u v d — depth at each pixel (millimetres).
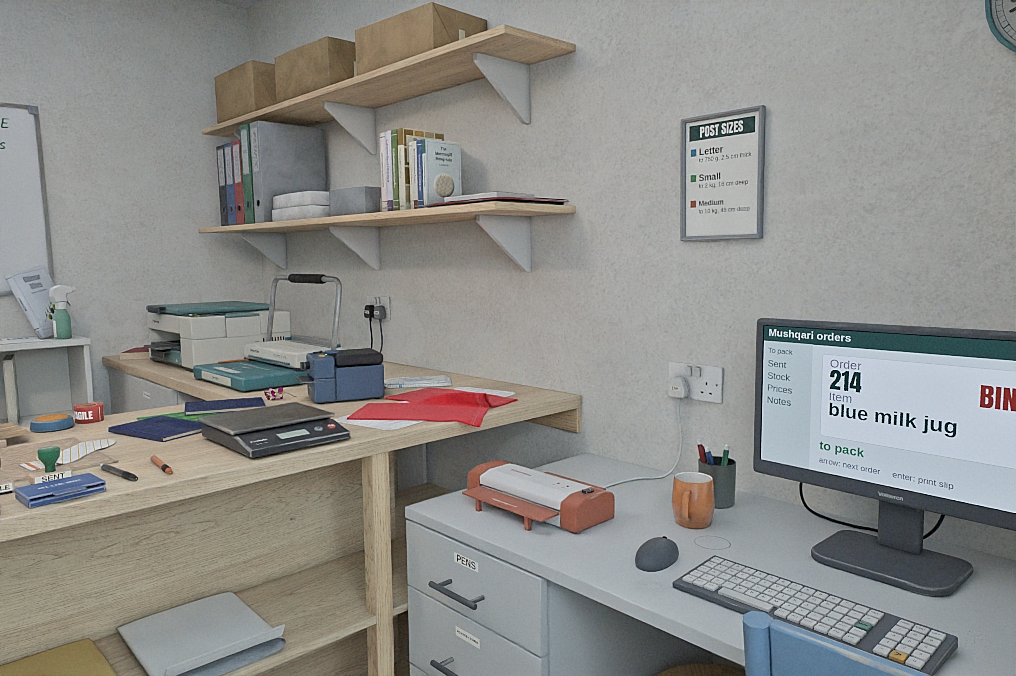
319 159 2856
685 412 1779
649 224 1808
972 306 1321
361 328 2834
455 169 2132
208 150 3221
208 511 1678
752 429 1653
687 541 1392
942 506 1216
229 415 1593
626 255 1868
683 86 1708
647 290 1830
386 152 2180
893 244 1406
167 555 1624
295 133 2781
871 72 1411
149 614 1609
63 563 1488
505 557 1369
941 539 1392
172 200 3134
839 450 1328
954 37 1309
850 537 1369
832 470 1341
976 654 1007
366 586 1632
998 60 1266
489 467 1651
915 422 1232
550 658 1335
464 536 1456
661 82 1750
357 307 2842
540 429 2153
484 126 2219
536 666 1332
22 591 1445
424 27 2028
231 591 1731
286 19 3046
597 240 1934
